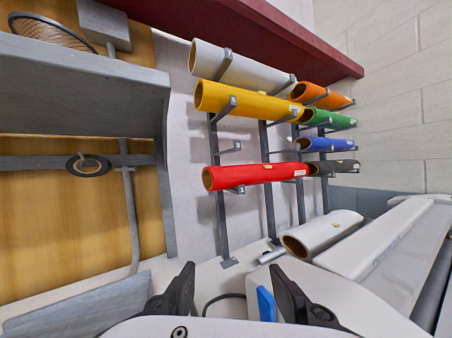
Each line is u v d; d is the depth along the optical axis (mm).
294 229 406
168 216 347
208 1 344
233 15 380
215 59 318
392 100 573
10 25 140
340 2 689
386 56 575
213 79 358
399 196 530
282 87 415
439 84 476
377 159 630
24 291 271
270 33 439
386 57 575
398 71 551
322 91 516
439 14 463
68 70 106
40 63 98
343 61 544
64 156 269
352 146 638
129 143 354
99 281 288
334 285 151
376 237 241
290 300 67
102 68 112
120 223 344
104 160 265
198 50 295
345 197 756
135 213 350
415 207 366
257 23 405
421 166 526
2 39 89
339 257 197
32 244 277
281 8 676
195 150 466
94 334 106
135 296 136
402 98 549
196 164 467
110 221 334
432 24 476
